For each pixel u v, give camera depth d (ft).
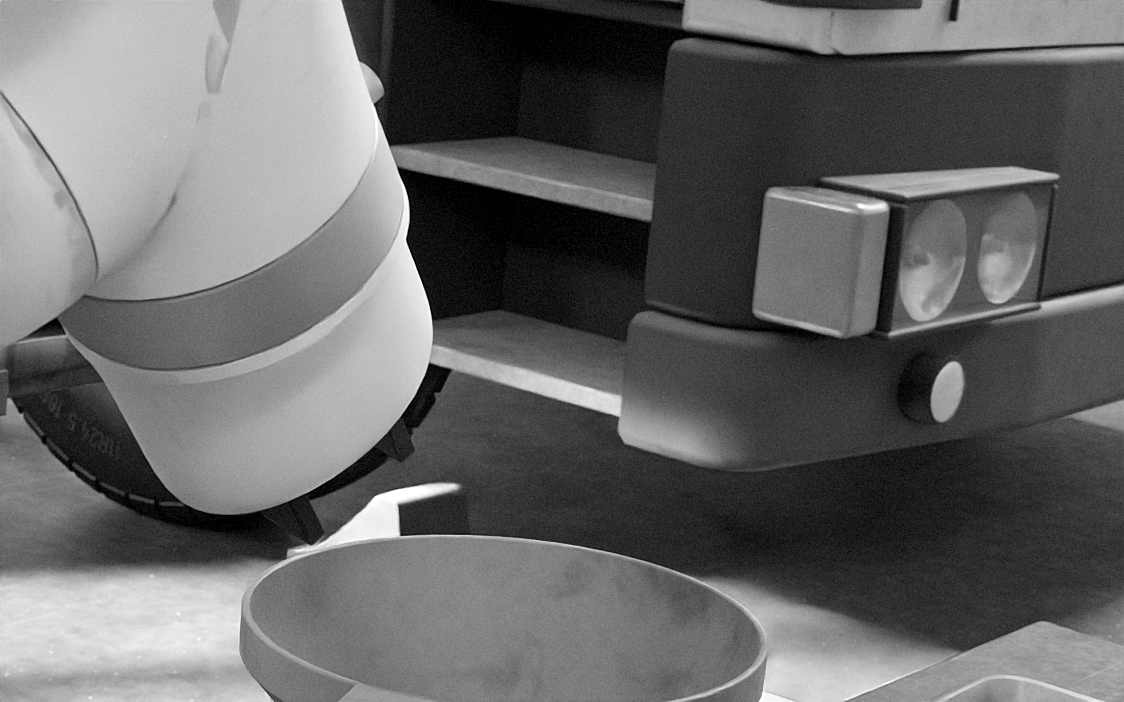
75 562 12.806
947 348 11.365
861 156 10.663
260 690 11.244
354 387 1.700
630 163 11.818
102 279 1.535
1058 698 3.545
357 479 13.590
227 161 1.479
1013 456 16.795
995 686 3.577
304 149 1.515
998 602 13.539
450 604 2.324
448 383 17.422
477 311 12.497
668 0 10.530
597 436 16.325
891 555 14.235
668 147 10.591
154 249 1.506
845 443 11.034
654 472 15.561
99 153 1.401
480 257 12.421
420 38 11.714
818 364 10.780
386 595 2.303
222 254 1.521
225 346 1.573
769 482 15.571
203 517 13.358
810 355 10.730
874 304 10.315
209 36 1.426
